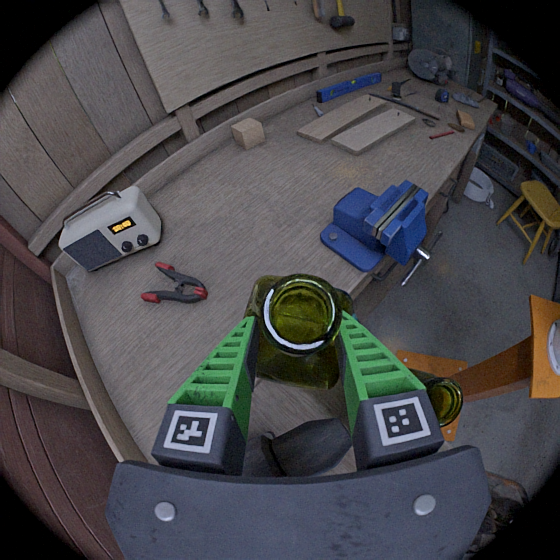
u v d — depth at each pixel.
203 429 0.074
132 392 0.451
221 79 0.605
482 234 1.460
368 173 0.619
